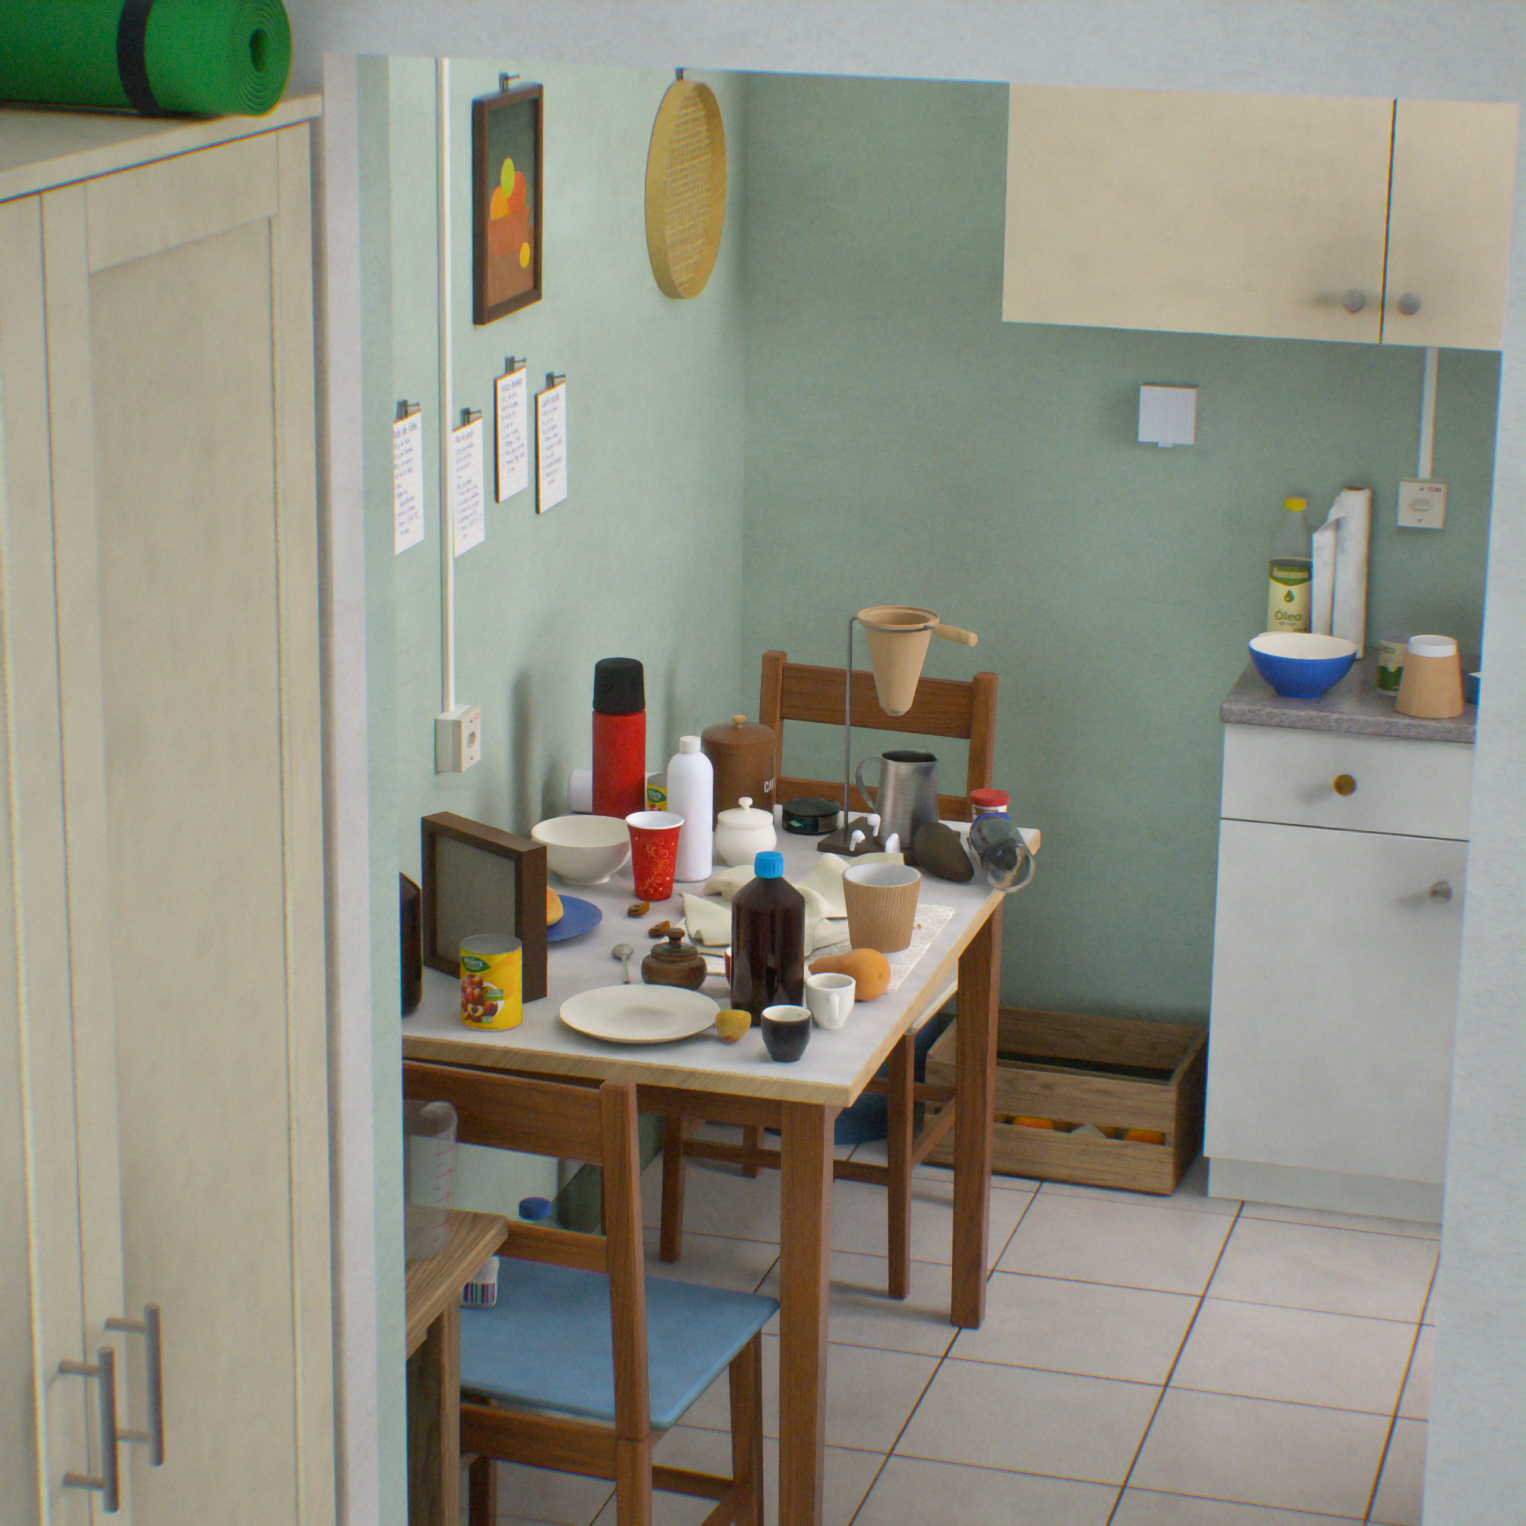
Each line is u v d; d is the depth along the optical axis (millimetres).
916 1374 5460
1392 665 5874
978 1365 5492
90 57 2926
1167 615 6275
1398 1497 5111
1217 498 6200
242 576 3126
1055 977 6496
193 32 2891
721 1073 4497
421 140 4805
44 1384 2875
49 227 2712
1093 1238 5950
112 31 2916
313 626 3265
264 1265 3306
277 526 3187
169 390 2954
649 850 5091
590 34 3116
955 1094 5521
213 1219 3186
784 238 6283
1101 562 6282
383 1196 3568
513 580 5301
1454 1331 3209
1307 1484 5143
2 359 2659
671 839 5095
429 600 4981
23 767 2748
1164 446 6159
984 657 6380
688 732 6222
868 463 6346
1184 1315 5675
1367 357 6074
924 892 5179
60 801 2812
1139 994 6463
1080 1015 6387
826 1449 5222
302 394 3195
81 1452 2950
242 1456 3296
